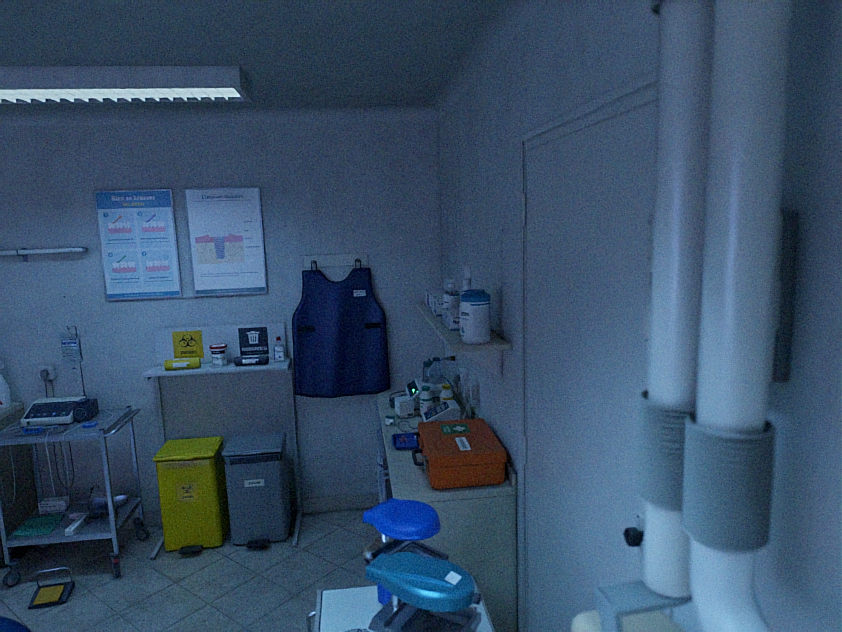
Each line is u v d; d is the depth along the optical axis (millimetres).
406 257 3660
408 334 3737
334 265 3607
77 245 3428
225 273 3535
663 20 686
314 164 3511
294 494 3814
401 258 3658
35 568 3317
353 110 3464
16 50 2152
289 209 3534
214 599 2990
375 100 3272
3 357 3477
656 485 753
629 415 1253
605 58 1280
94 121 3335
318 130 3484
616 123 1244
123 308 3512
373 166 3552
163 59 2329
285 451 3617
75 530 3174
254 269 3551
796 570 791
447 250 3477
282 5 1789
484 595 2242
